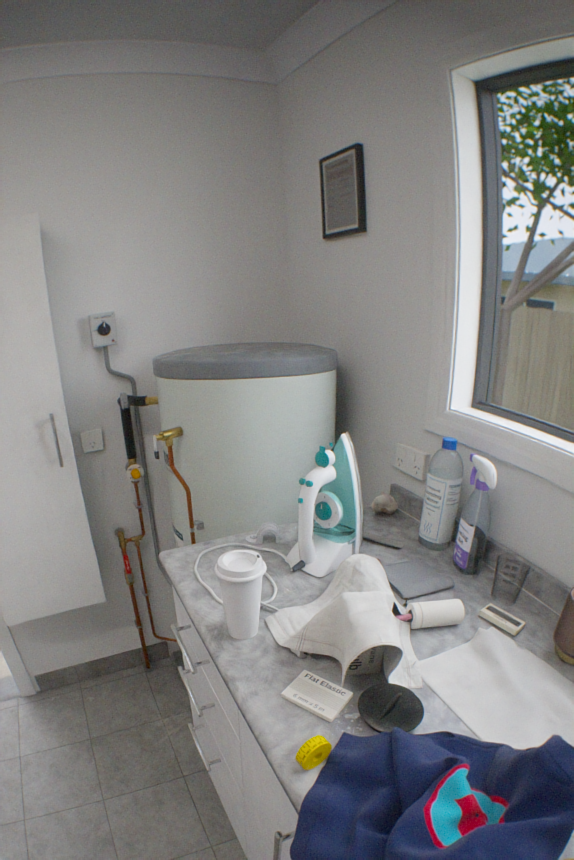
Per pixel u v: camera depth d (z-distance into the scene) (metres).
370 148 0.822
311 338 1.419
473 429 0.904
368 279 1.060
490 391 0.960
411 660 0.720
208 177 1.136
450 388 0.939
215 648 0.797
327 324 1.309
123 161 1.028
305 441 1.154
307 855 0.477
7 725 1.794
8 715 1.842
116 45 0.731
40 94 0.807
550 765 0.379
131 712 1.845
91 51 0.734
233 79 0.937
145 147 1.020
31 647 1.837
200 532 1.318
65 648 1.901
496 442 0.851
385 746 0.549
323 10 0.576
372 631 0.624
